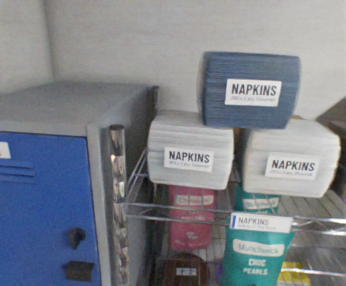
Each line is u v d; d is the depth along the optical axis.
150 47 0.778
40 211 0.467
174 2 0.725
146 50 0.783
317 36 0.725
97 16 0.758
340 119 0.808
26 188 0.450
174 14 0.737
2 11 0.598
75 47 0.798
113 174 0.418
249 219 0.423
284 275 0.899
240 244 0.572
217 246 1.051
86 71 0.824
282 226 0.422
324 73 0.761
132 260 0.749
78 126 0.395
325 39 0.726
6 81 0.628
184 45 0.767
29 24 0.699
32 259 0.518
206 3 0.719
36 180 0.441
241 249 0.571
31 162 0.428
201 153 0.452
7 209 0.473
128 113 0.582
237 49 0.758
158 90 0.788
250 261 0.568
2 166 0.436
